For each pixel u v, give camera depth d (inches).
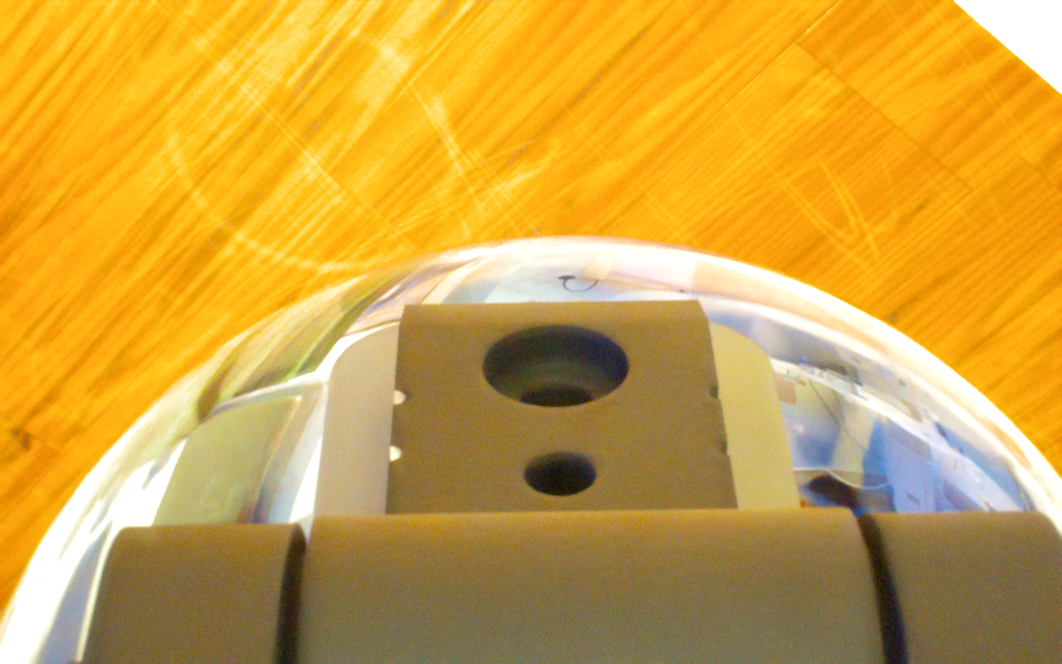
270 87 54.00
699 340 3.70
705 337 3.71
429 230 55.79
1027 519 2.13
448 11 51.74
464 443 3.45
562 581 2.04
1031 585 2.02
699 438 3.45
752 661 1.98
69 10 53.70
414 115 53.72
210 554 2.08
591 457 3.41
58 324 60.10
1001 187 51.90
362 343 4.22
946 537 2.09
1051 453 56.50
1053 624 1.98
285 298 58.05
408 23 52.14
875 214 53.02
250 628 1.99
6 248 58.77
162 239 57.59
